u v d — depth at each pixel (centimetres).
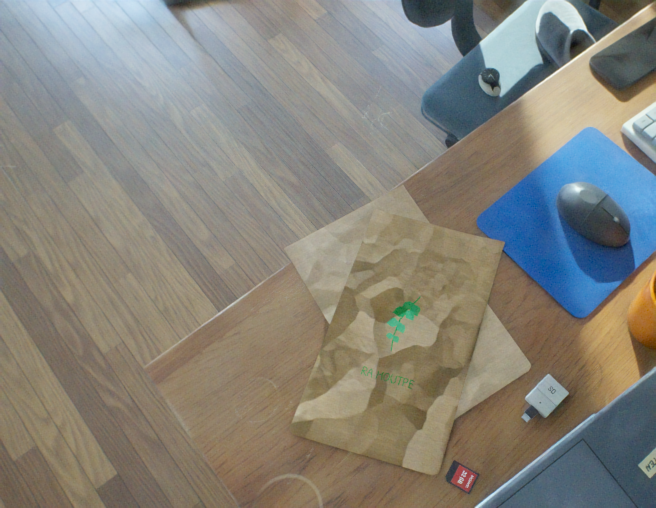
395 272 68.5
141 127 165.8
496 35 119.7
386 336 65.5
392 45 179.2
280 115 168.3
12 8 181.8
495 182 73.9
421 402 62.8
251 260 150.7
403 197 72.5
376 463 60.6
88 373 138.6
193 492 129.1
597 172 74.3
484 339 65.8
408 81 174.0
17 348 140.6
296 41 179.1
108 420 134.6
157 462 131.3
